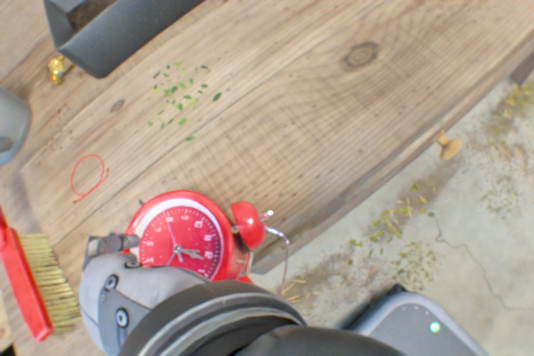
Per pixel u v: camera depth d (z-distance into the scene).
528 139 1.004
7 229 0.338
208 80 0.401
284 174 0.326
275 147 0.340
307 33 0.386
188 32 0.450
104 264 0.128
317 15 0.394
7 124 0.441
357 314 0.992
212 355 0.064
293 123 0.345
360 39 0.361
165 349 0.066
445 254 0.974
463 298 0.902
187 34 0.449
